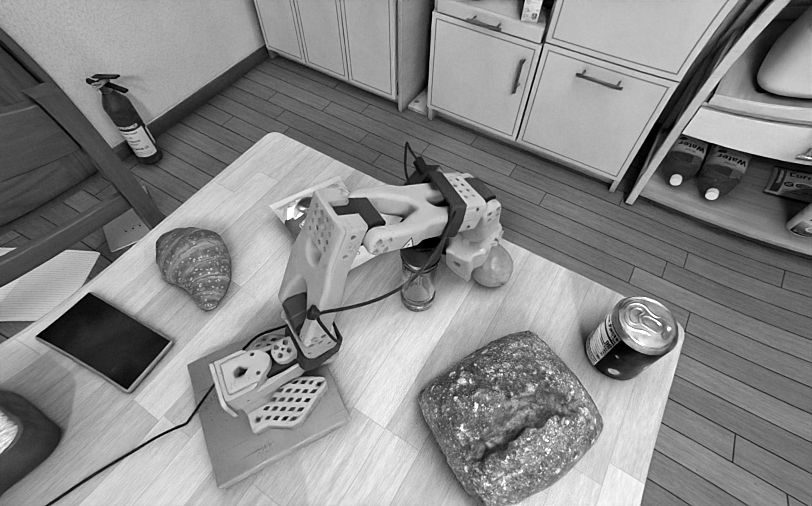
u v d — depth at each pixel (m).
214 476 0.448
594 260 1.434
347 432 0.472
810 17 1.122
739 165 1.450
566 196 1.593
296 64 2.066
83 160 1.600
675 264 1.425
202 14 1.720
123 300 0.564
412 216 0.357
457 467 0.411
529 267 0.591
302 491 0.440
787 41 1.144
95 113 1.548
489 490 0.393
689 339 1.277
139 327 0.531
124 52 1.542
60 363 0.517
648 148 1.735
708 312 1.327
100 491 0.444
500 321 0.545
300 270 0.364
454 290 0.571
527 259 0.598
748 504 1.059
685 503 1.049
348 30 1.682
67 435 0.474
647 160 1.598
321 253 0.331
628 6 1.143
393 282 0.578
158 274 0.586
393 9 1.507
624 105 1.327
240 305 0.559
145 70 1.627
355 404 0.488
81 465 0.457
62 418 0.483
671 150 1.518
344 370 0.510
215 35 1.808
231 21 1.844
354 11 1.602
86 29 1.435
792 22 1.334
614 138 1.422
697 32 1.111
